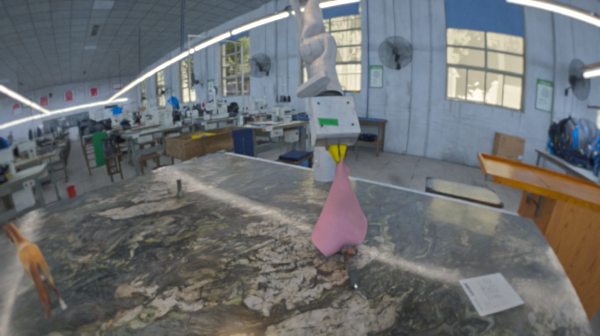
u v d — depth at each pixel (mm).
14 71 4001
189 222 584
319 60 507
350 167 3767
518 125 3048
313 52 539
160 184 867
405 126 4508
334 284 382
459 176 3302
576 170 1080
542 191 592
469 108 3647
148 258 424
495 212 580
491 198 1593
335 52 535
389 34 4119
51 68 5942
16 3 1444
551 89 2366
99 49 6390
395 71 4302
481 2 2811
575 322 153
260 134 2782
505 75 3083
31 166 1795
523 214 919
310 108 494
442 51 3657
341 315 316
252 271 416
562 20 1683
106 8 3720
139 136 2861
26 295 220
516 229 469
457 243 459
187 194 769
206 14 6028
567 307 188
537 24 2161
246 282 387
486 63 3255
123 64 9905
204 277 391
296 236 533
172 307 313
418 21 3744
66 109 10012
